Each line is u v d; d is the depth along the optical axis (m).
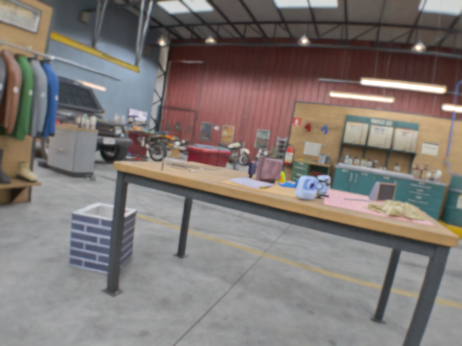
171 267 1.966
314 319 1.578
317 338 1.398
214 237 2.743
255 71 13.931
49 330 1.101
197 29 13.973
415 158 5.213
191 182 1.262
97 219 1.679
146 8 12.121
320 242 3.122
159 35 14.829
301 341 1.359
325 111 5.849
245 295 1.748
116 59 6.511
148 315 1.380
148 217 3.040
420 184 4.670
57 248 1.902
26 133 2.163
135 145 8.069
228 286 1.830
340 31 11.601
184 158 12.396
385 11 9.233
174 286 1.716
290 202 1.091
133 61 13.506
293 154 6.017
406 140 4.973
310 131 5.889
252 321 1.481
